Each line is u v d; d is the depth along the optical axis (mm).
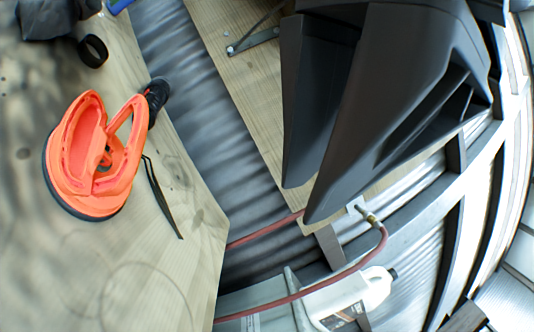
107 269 105
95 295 78
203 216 355
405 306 1025
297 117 72
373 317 961
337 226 692
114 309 87
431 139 59
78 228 94
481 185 836
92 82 156
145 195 214
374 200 694
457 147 588
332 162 53
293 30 57
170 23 429
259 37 376
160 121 344
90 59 142
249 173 587
